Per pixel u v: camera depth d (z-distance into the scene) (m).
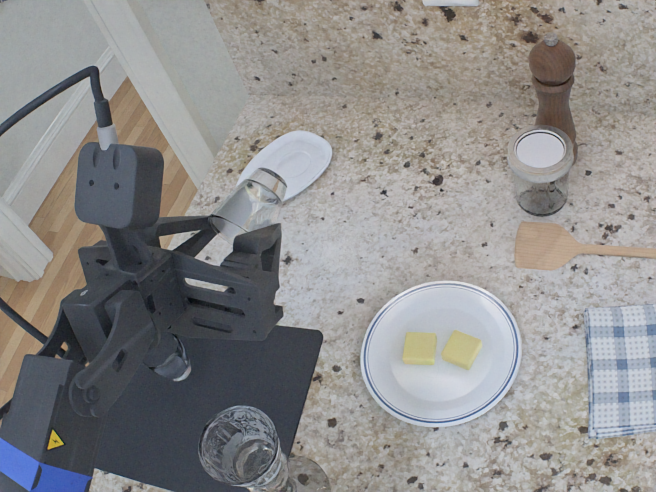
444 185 0.815
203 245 0.513
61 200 2.470
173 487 0.659
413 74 0.883
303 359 0.715
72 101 2.597
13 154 2.349
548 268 0.705
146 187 0.362
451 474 0.601
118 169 0.357
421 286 0.719
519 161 0.693
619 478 0.551
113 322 0.366
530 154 0.700
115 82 2.812
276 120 0.971
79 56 2.604
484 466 0.597
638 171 0.750
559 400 0.616
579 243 0.705
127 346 0.360
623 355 0.617
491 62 0.821
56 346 0.374
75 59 2.585
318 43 0.891
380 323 0.706
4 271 2.248
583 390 0.614
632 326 0.627
